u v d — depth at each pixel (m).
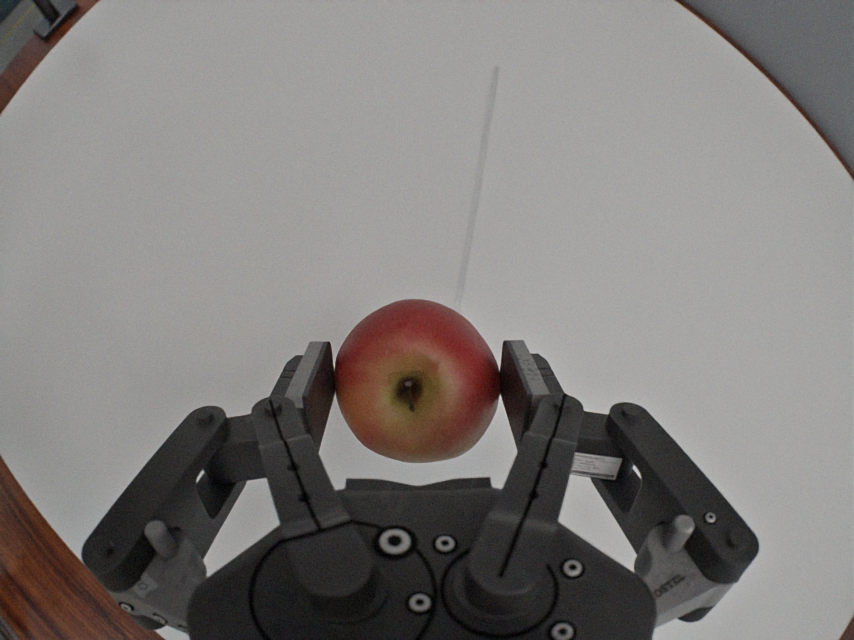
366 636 0.051
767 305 0.275
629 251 0.270
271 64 0.274
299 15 0.283
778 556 0.243
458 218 0.264
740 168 0.294
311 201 0.258
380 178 0.264
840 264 0.294
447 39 0.287
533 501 0.071
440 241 0.260
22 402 0.218
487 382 0.140
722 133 0.299
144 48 0.271
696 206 0.282
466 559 0.065
